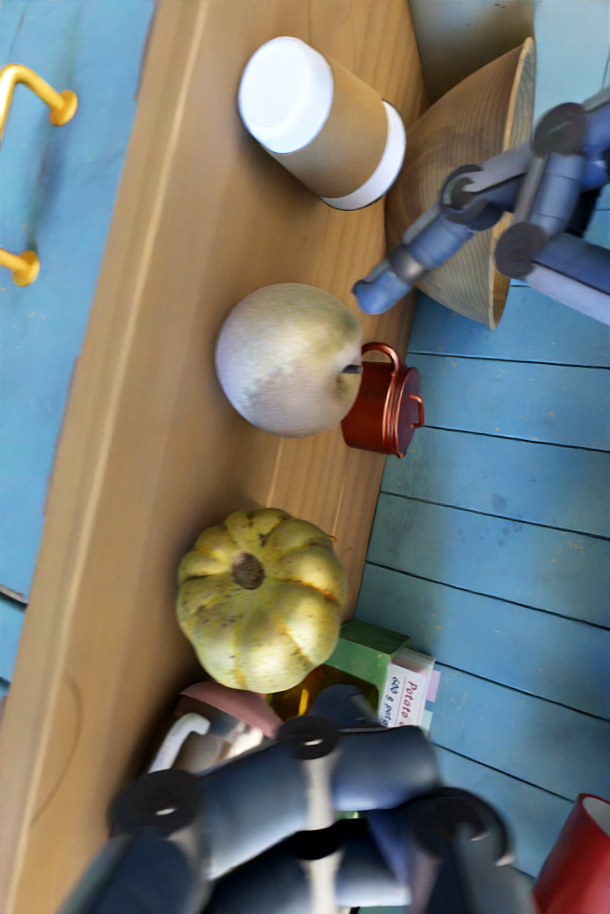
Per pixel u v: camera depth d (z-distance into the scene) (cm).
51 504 21.4
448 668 55.3
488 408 56.6
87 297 24.9
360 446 46.1
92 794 23.2
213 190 23.6
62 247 26.3
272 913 9.2
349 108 23.5
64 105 27.1
